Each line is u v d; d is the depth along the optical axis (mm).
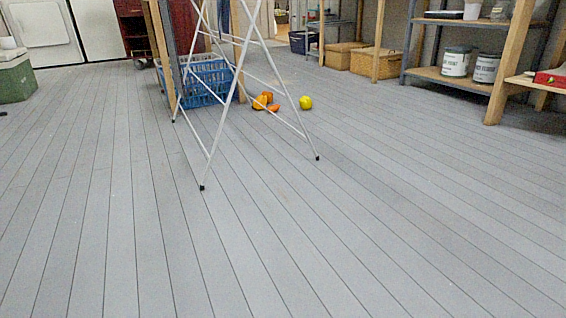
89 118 2135
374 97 2280
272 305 779
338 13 3593
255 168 1409
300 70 3203
